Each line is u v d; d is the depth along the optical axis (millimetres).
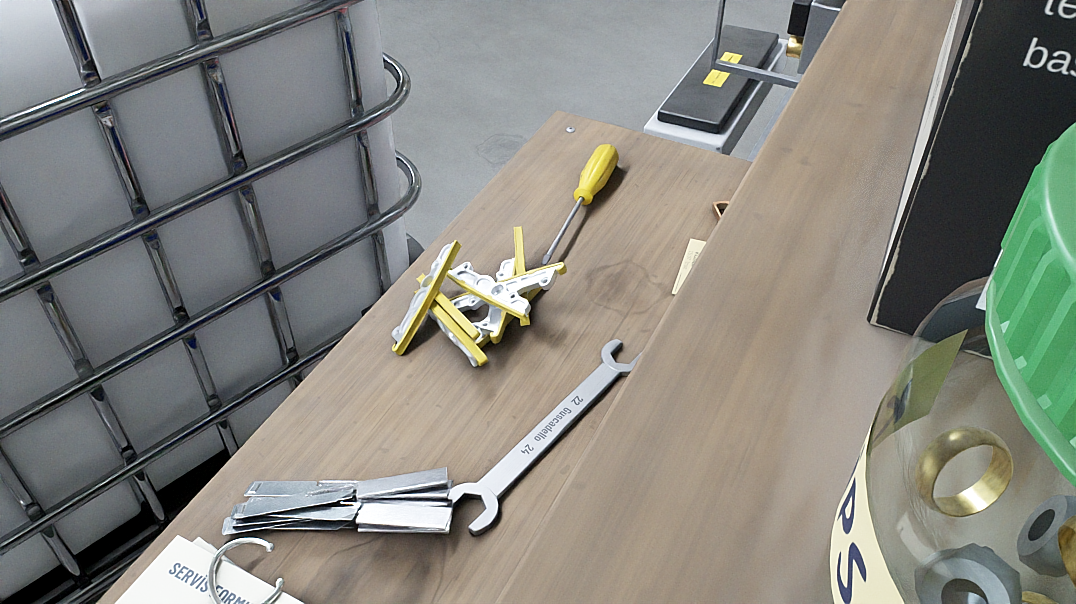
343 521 722
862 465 127
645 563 194
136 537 1580
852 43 373
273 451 786
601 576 192
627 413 225
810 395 230
